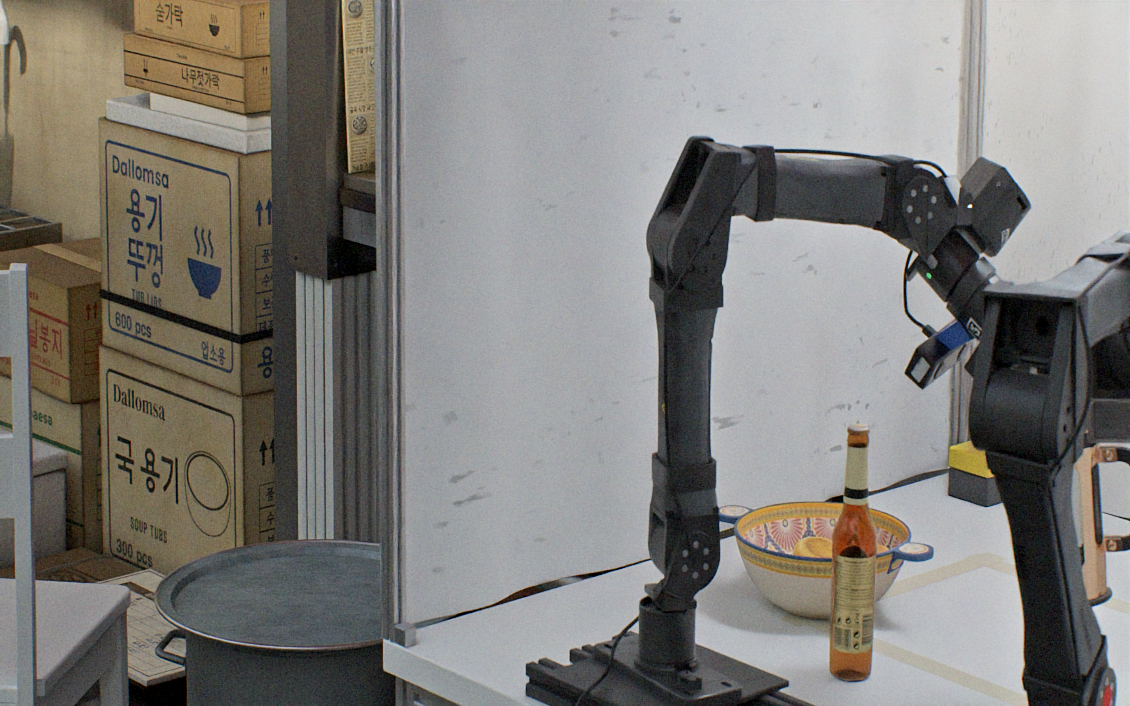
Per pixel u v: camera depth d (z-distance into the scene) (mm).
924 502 3989
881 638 3502
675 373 3178
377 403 5582
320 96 5414
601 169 3626
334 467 5533
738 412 3861
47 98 6857
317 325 5513
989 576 3711
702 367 3183
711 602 3613
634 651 3296
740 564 3746
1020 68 3998
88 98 6731
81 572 6117
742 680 3250
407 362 3476
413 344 3478
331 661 4562
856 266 3965
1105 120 3890
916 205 3210
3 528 6187
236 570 4877
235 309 5853
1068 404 2678
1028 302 2724
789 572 3511
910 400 4075
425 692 3452
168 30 5942
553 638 3492
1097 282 2703
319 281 5494
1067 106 3943
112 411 6218
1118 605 3615
